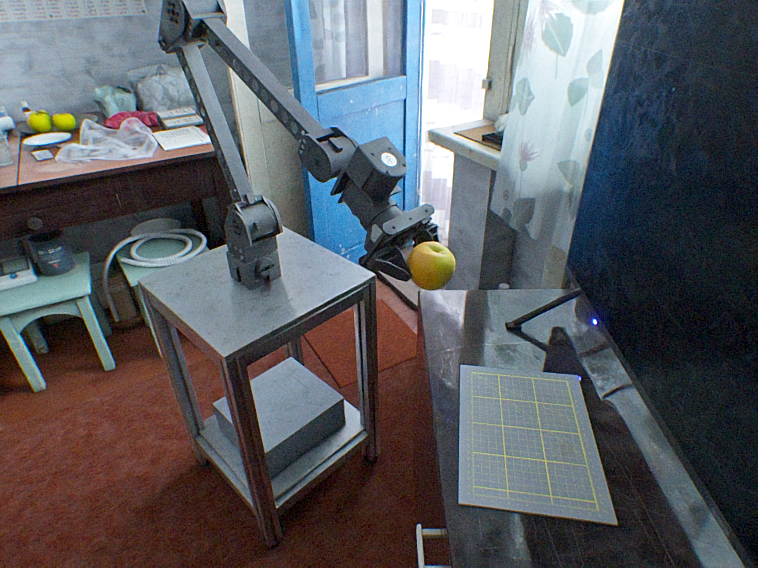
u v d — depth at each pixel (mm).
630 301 662
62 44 1944
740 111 458
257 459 1110
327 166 756
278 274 1142
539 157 1118
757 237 439
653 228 604
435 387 754
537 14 1042
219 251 1259
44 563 1269
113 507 1391
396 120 2106
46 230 1514
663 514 578
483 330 867
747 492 457
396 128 2124
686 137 538
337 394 1383
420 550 607
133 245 1889
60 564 1266
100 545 1303
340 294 1088
